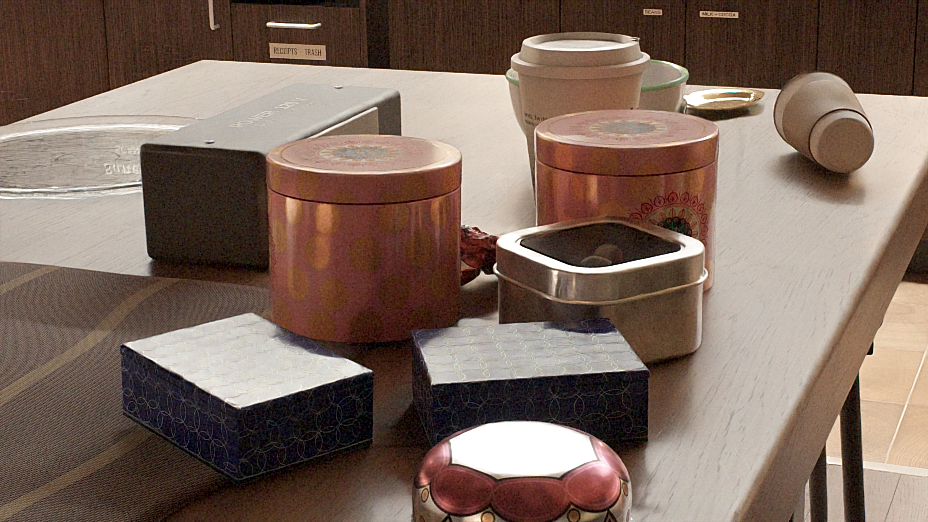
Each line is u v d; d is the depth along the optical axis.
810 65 3.987
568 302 0.852
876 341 3.632
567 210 0.976
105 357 0.904
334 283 0.905
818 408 0.879
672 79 1.303
